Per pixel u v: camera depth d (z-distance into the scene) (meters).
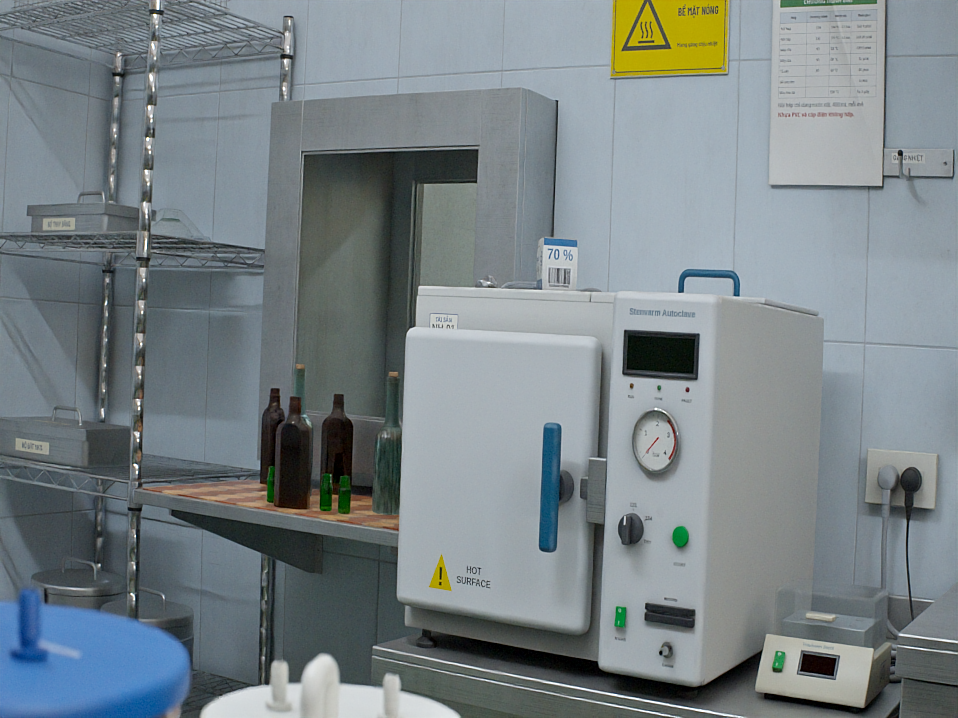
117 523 3.087
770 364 1.891
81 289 3.058
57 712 0.342
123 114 3.098
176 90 3.010
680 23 2.385
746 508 1.817
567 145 2.503
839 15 2.231
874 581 2.198
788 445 1.991
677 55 2.387
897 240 2.186
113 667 0.384
